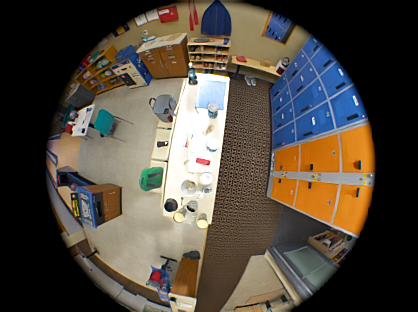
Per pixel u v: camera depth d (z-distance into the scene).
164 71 1.479
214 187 0.766
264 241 1.613
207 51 1.138
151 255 1.600
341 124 0.388
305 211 0.734
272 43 0.817
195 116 0.789
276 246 1.566
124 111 1.724
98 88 1.525
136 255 1.594
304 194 0.801
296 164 0.991
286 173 1.155
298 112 0.944
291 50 0.777
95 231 1.603
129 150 1.688
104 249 1.579
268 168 1.662
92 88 1.420
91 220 0.856
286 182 1.131
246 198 1.651
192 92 0.798
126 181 1.664
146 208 1.645
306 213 0.713
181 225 1.633
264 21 0.443
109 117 1.123
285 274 0.840
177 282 0.986
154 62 1.213
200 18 0.580
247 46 1.047
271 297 1.475
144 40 0.787
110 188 1.381
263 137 1.691
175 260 1.579
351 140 0.307
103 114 0.973
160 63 1.263
